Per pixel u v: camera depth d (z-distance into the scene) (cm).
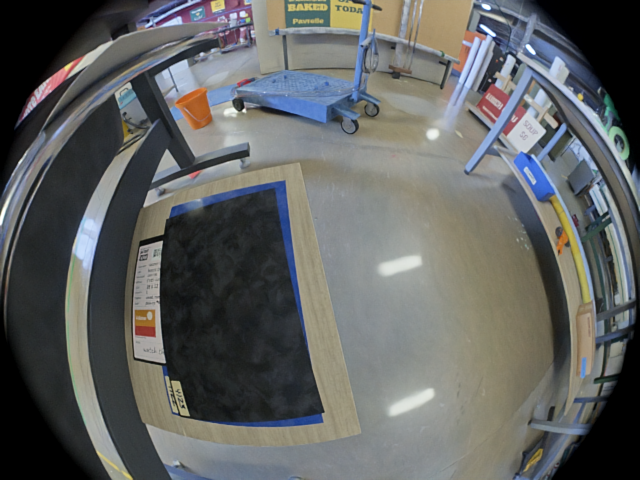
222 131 101.8
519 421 28.5
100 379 12.6
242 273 32.8
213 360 26.1
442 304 60.7
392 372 51.6
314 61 152.6
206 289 31.2
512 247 71.1
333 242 70.1
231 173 84.5
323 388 25.5
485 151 70.2
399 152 93.2
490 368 47.7
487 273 65.3
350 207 76.5
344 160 88.1
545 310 54.3
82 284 55.3
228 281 32.0
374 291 63.0
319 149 91.3
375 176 84.2
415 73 168.5
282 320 29.8
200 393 23.0
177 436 34.6
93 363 12.8
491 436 30.6
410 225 73.9
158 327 27.3
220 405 22.6
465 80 229.6
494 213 79.8
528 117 77.0
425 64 151.7
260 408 23.2
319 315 30.5
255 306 30.5
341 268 66.2
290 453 38.4
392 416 44.6
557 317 50.4
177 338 26.8
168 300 29.6
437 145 100.5
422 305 60.8
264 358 27.1
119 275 28.8
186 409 21.0
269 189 40.5
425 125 110.9
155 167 46.4
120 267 29.6
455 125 119.4
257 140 95.3
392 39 110.7
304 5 74.8
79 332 42.0
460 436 35.7
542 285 61.0
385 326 58.2
